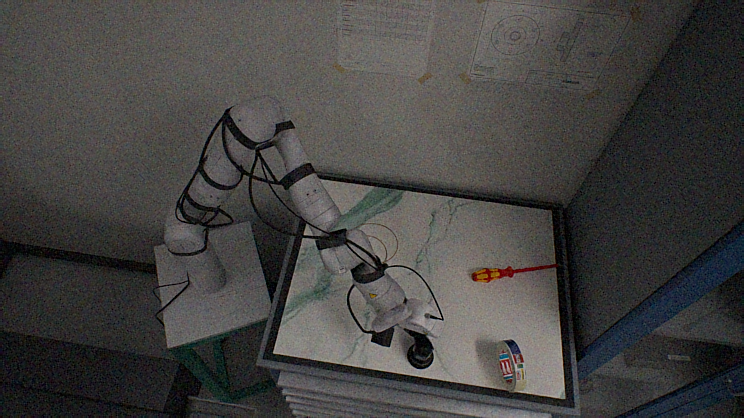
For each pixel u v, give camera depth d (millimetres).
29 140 1582
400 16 1003
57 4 1108
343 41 1076
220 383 1770
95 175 1700
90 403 1279
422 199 1423
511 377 1117
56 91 1361
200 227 1208
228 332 1389
